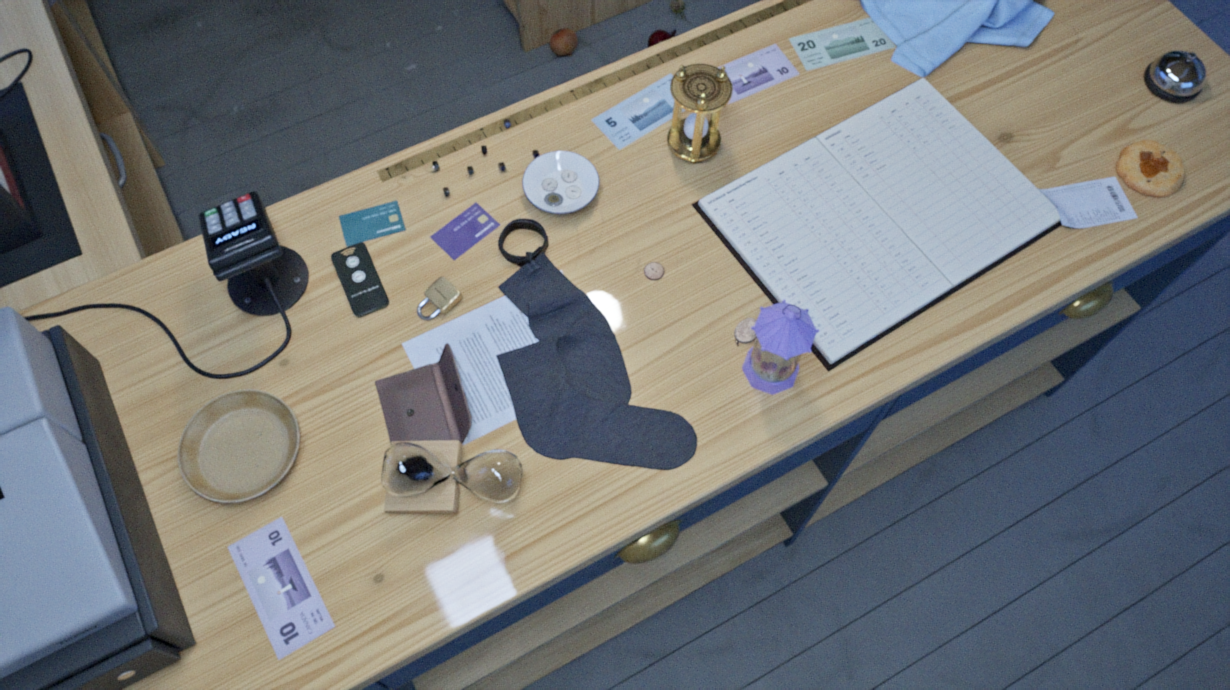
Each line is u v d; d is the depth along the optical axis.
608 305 1.279
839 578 2.041
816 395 1.221
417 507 1.128
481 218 1.340
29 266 1.333
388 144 2.557
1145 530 2.090
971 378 1.771
